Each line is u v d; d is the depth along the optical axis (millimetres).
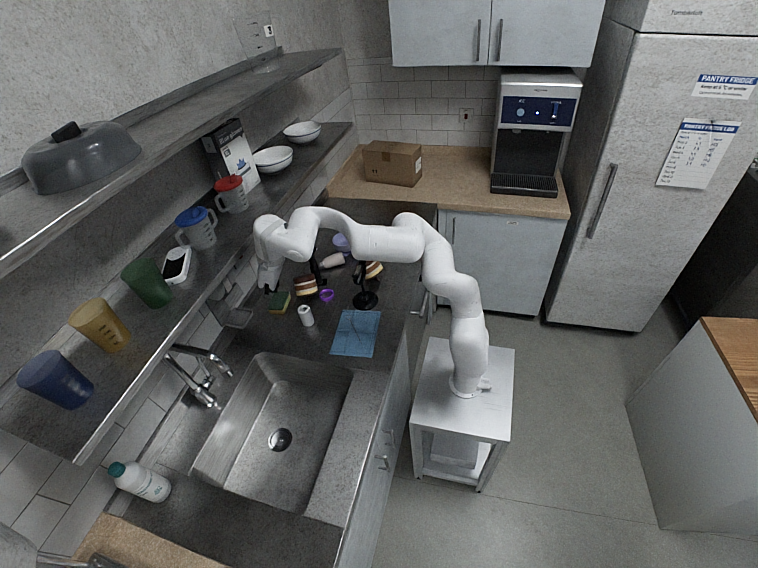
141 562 740
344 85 1940
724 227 1668
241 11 1051
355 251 786
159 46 796
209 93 895
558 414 1806
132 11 711
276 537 771
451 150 2138
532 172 1805
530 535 1418
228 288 1072
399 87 1949
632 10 1075
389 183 1938
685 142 1197
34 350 619
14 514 590
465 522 1487
